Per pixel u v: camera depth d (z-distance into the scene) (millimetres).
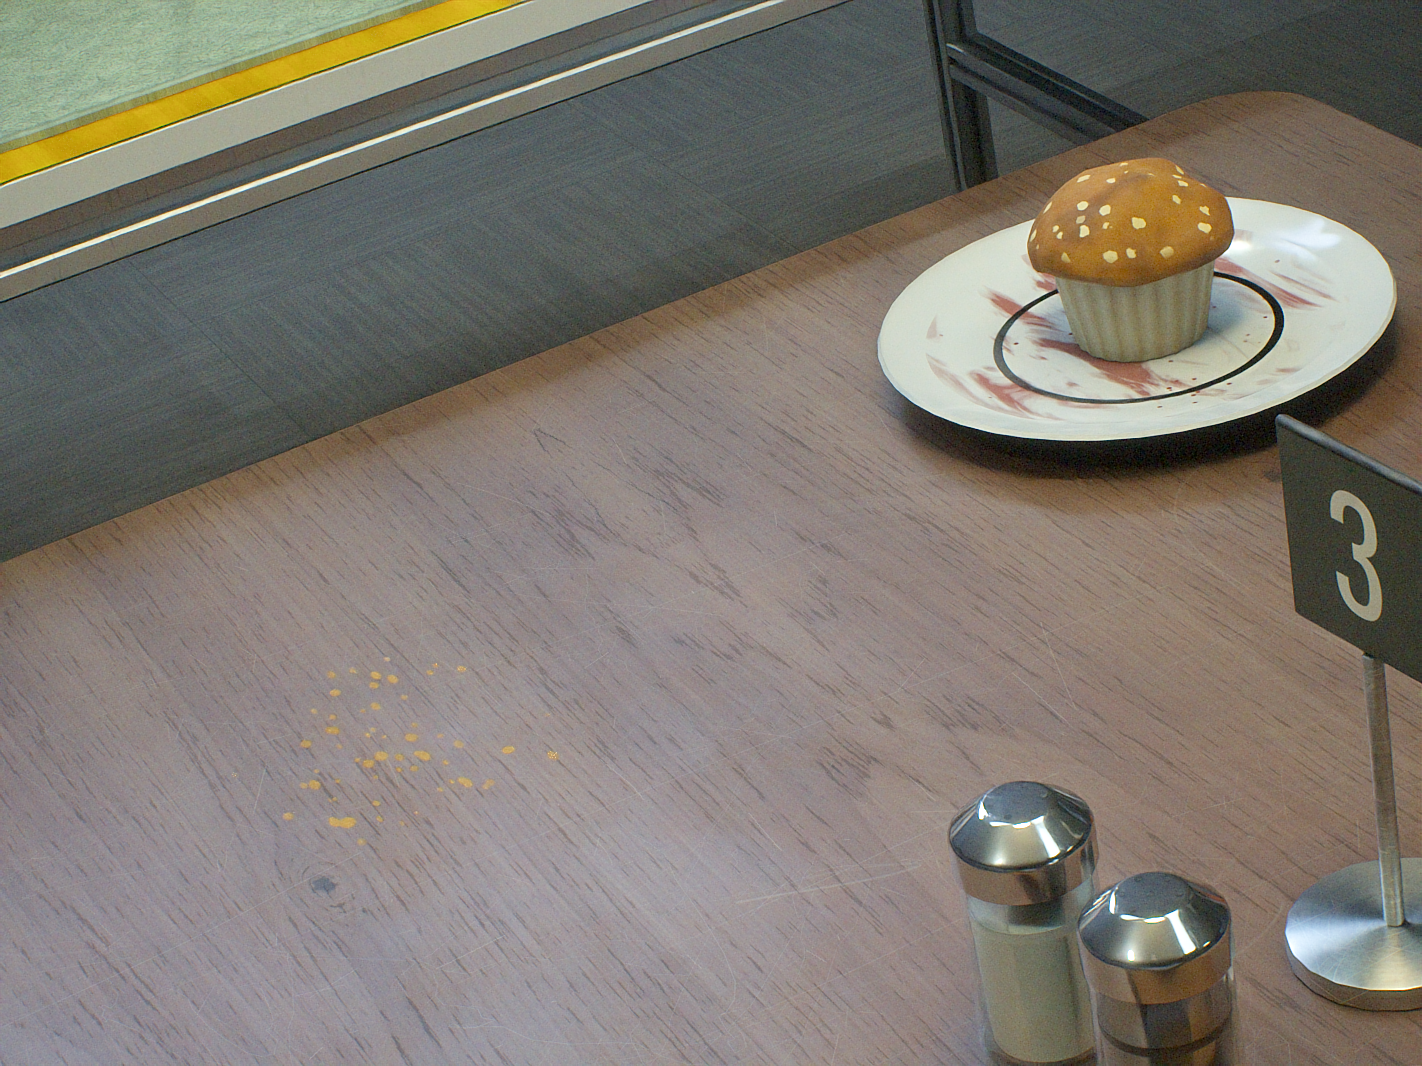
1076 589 1194
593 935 1067
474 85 1469
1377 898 1000
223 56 1439
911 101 3499
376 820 1145
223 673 1246
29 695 1257
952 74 3052
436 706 1201
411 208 3484
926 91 3515
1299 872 1031
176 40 1467
